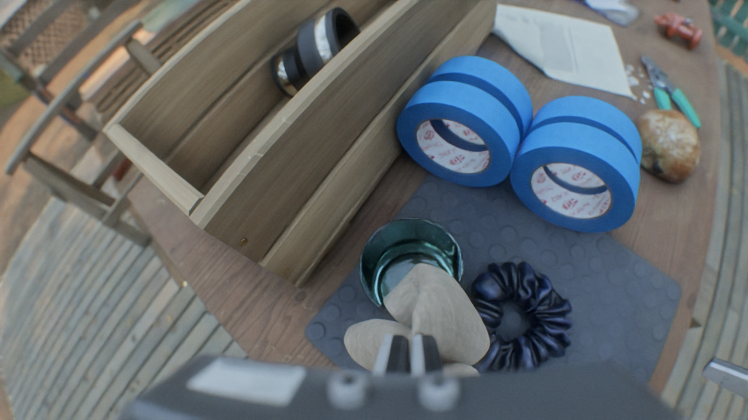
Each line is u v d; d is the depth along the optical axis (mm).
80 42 1579
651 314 237
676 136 253
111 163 1361
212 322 1151
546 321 237
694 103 324
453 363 154
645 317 238
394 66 251
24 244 1703
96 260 1430
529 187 280
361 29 458
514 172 276
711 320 750
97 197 1351
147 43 1522
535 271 261
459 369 144
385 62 237
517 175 277
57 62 1514
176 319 1190
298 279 300
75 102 1787
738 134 995
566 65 392
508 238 304
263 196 198
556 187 292
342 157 262
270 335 313
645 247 269
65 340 1254
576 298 264
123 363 1142
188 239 386
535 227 302
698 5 424
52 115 868
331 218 292
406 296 215
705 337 735
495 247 303
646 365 219
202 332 1140
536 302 243
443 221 326
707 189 272
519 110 256
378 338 146
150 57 1084
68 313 1324
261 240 218
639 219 282
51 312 1356
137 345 1171
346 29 352
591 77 375
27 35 1229
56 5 1284
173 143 308
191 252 376
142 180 459
